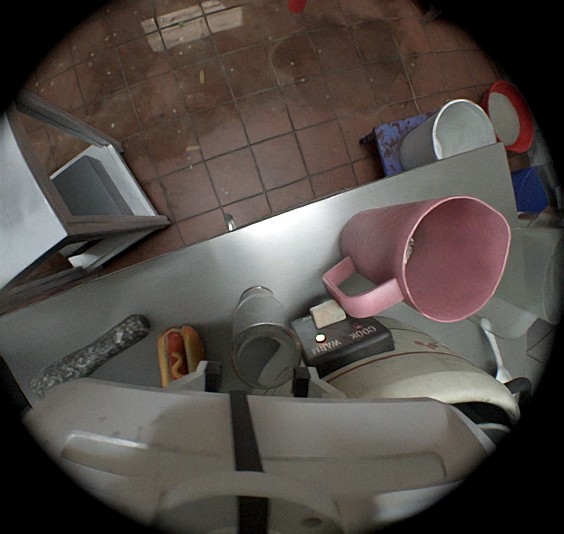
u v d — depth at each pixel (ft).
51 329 1.043
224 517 0.201
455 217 0.777
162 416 0.338
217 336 1.119
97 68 3.156
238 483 0.206
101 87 3.204
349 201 1.091
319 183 3.684
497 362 1.238
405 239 0.629
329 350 0.751
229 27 3.255
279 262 1.099
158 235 3.571
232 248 1.071
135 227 2.312
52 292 3.523
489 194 1.154
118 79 3.210
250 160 3.551
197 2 3.154
